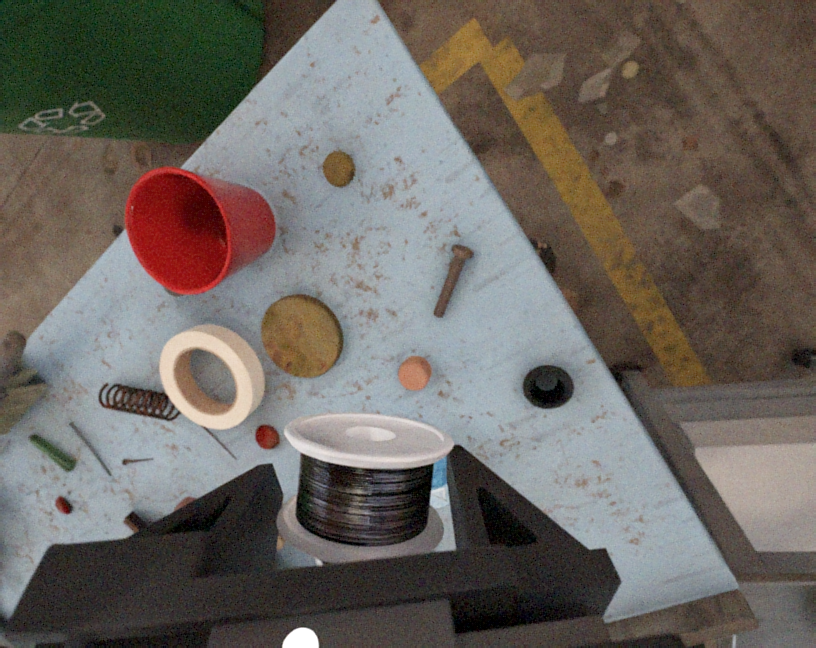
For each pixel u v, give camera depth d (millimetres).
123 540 80
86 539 645
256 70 1089
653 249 1031
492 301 378
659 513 406
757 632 510
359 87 345
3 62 585
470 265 372
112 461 570
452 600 73
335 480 109
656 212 1004
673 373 1115
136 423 534
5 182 1424
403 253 382
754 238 973
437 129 342
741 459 825
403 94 340
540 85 972
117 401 516
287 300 412
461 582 72
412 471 113
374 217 378
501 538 119
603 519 423
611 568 96
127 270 460
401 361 418
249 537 102
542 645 71
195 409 470
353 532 109
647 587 437
